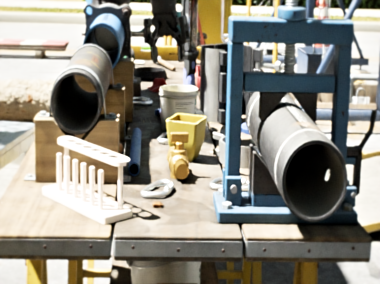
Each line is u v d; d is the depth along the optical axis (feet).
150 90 9.757
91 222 5.142
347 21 5.147
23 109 21.349
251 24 5.105
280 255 5.024
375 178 16.174
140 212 5.362
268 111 5.233
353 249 5.042
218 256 4.996
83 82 7.931
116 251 4.951
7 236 4.902
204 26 36.635
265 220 5.200
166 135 7.498
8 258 4.927
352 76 27.141
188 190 5.877
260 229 5.112
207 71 8.124
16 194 5.656
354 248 5.041
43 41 34.298
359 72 32.051
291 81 5.207
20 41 34.068
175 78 10.773
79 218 5.209
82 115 6.404
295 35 5.133
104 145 5.918
